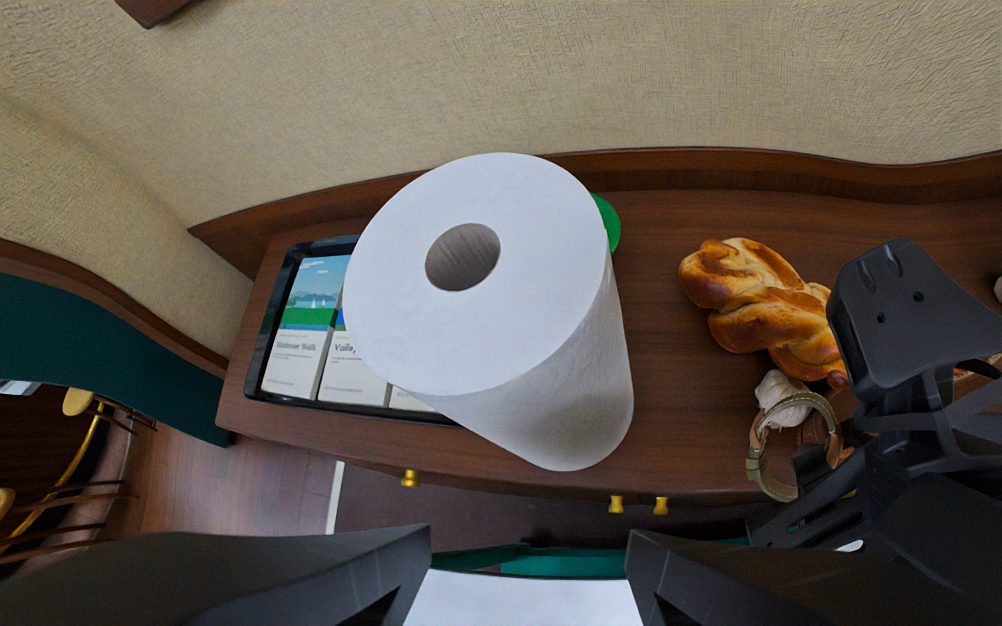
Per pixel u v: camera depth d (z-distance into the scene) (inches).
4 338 31.27
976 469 3.68
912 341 3.82
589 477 16.56
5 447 66.67
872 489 4.91
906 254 4.13
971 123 12.39
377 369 8.07
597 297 7.49
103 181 20.70
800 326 12.32
